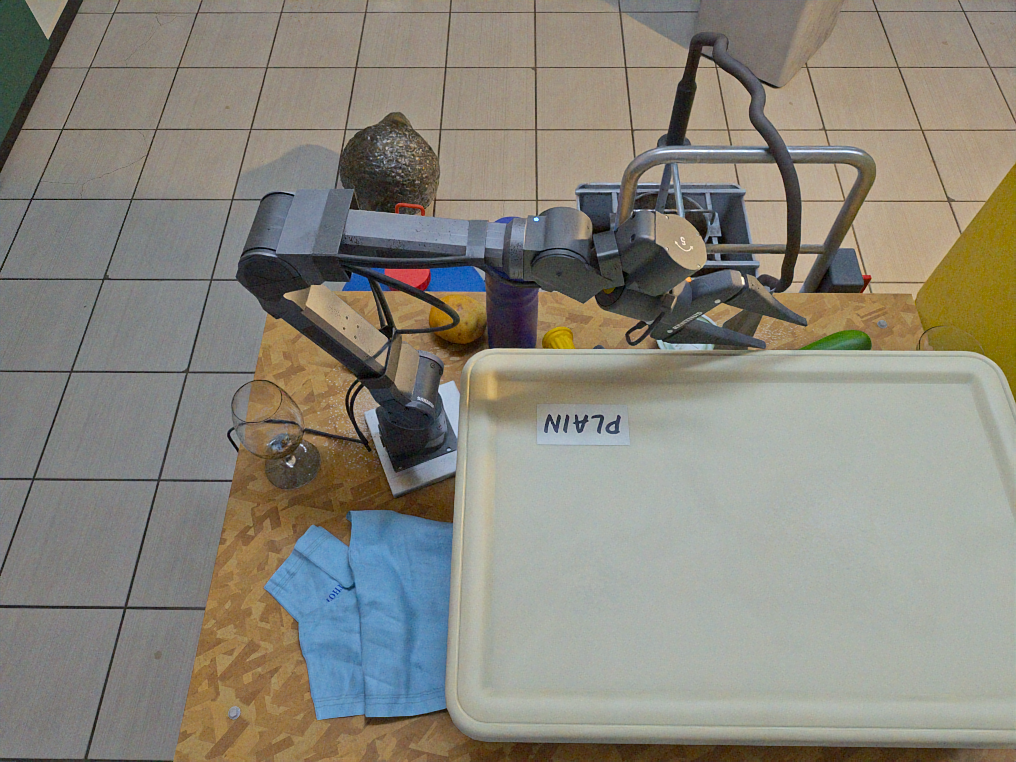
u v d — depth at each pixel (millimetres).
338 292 1232
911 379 882
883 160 2372
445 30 2720
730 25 2481
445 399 1114
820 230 2231
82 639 1666
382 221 724
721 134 2438
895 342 1172
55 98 2559
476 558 772
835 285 1282
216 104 2535
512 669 729
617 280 719
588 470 832
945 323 1760
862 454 838
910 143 2408
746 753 887
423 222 724
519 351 898
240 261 725
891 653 732
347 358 883
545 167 2372
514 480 827
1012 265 1508
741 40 2493
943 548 784
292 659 945
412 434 1015
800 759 883
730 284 754
